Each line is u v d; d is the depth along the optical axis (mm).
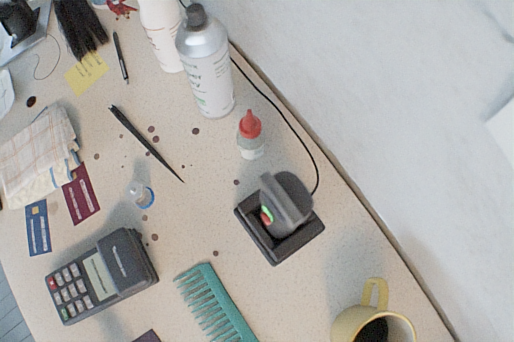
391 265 390
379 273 387
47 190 400
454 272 298
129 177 419
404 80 209
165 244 396
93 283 349
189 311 373
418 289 380
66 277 347
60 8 498
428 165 248
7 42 495
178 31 290
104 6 498
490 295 239
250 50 439
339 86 300
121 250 344
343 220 406
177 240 397
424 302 375
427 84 191
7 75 470
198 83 352
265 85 459
